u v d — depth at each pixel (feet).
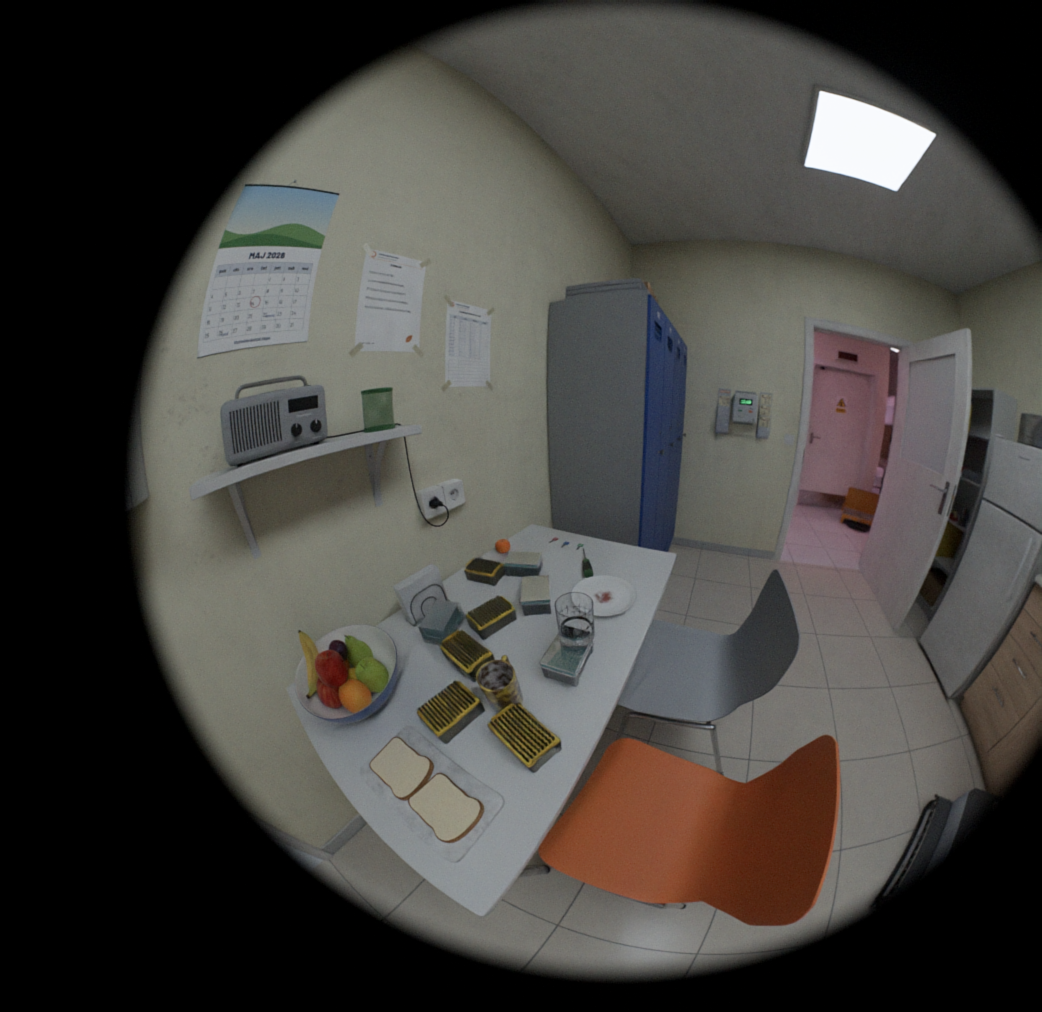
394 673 1.253
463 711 1.267
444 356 2.429
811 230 4.052
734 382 6.792
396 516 2.197
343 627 1.437
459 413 2.791
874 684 3.069
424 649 1.808
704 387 7.111
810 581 6.467
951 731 1.301
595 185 3.755
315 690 0.879
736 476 7.472
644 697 2.418
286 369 0.990
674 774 1.600
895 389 12.256
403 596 1.943
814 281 5.126
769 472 7.105
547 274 3.626
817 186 2.523
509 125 1.612
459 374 2.672
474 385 2.912
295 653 1.054
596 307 3.612
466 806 0.715
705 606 5.883
